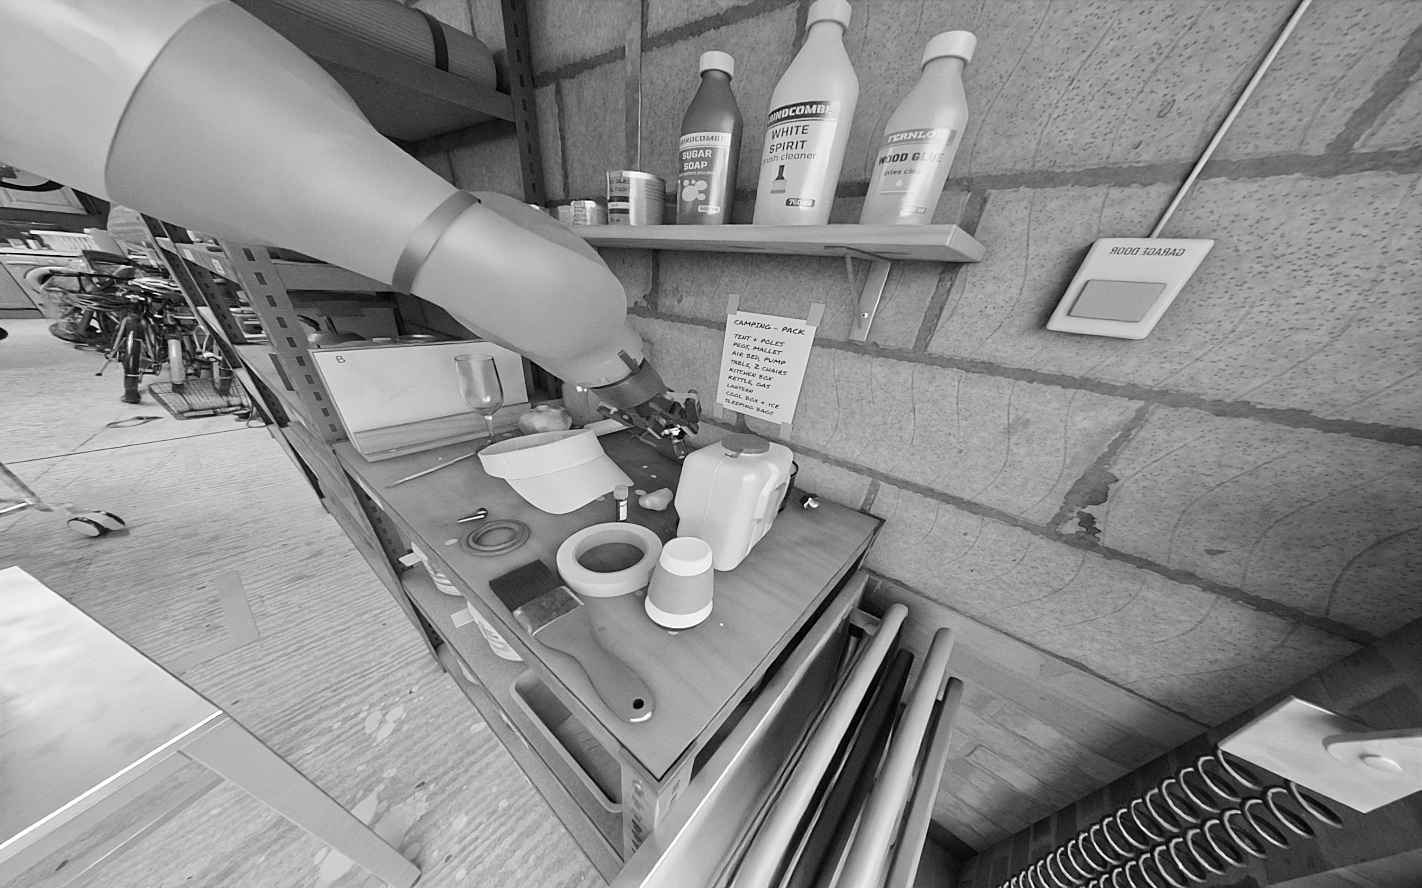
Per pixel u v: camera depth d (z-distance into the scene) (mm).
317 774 828
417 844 741
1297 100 274
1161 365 361
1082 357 392
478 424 748
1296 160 283
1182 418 366
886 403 526
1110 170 336
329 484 1097
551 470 553
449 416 707
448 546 462
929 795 377
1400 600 330
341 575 1332
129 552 1353
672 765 276
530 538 486
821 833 344
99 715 345
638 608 399
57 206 4337
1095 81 323
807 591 439
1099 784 549
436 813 785
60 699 354
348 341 819
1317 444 325
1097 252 341
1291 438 332
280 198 188
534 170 738
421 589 831
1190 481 379
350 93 695
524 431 731
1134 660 465
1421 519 309
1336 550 341
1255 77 278
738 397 671
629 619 385
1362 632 349
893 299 474
